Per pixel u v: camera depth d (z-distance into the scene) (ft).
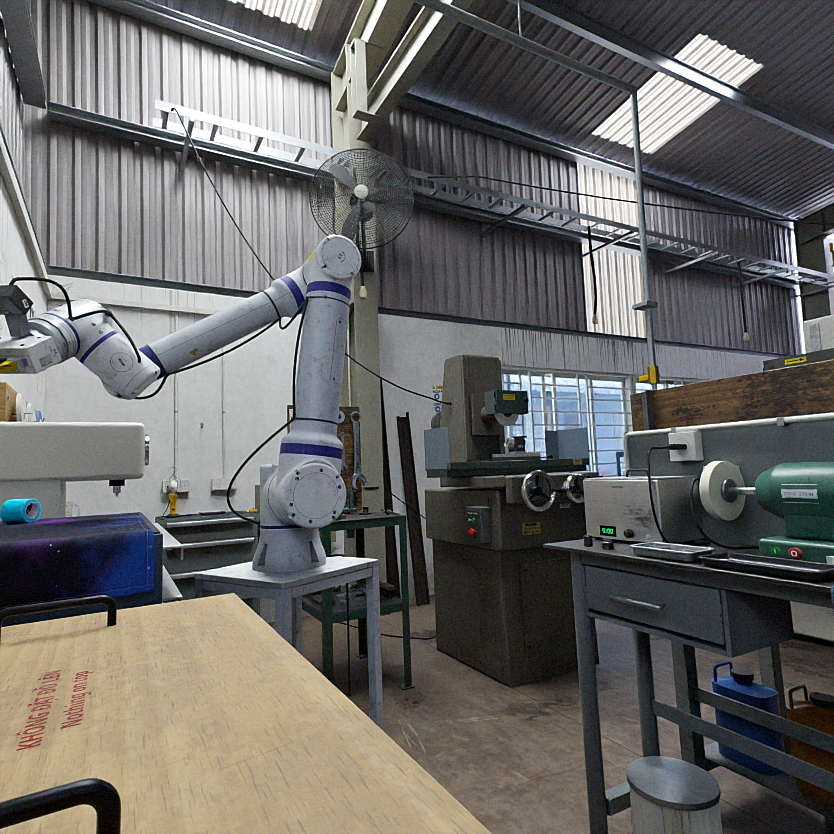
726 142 21.857
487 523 9.203
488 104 18.515
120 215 13.279
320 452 4.400
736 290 25.424
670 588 4.324
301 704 1.370
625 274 21.825
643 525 4.983
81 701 1.462
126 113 13.573
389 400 15.699
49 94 12.845
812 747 4.995
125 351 3.984
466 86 17.699
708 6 16.000
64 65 13.068
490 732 7.498
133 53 13.835
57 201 12.676
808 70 18.837
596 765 5.023
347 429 11.070
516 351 18.141
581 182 21.089
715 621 4.007
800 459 4.507
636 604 4.427
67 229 12.767
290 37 15.501
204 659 1.743
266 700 1.404
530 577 9.357
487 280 18.450
